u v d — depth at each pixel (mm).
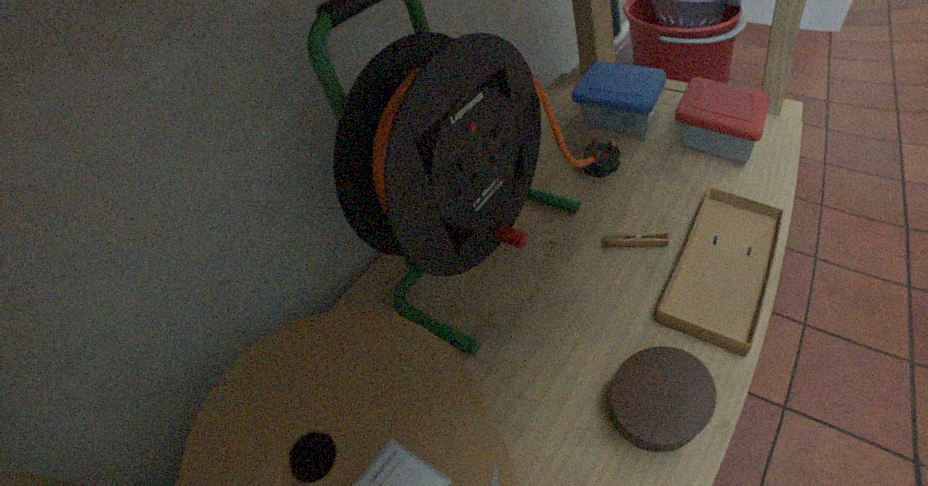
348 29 461
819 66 1017
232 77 377
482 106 381
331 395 304
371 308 512
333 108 360
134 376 374
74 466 337
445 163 366
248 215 442
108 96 288
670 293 421
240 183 423
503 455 355
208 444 294
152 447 405
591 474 327
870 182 698
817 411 472
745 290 397
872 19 1139
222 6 340
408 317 474
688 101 539
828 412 466
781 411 490
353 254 584
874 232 623
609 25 733
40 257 279
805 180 749
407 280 508
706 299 404
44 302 289
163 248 373
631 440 331
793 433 465
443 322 474
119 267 340
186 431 440
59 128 266
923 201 637
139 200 340
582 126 658
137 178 333
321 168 500
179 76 334
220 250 427
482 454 251
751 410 507
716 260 431
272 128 433
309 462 388
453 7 576
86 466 346
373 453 266
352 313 353
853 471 415
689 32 749
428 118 333
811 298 584
